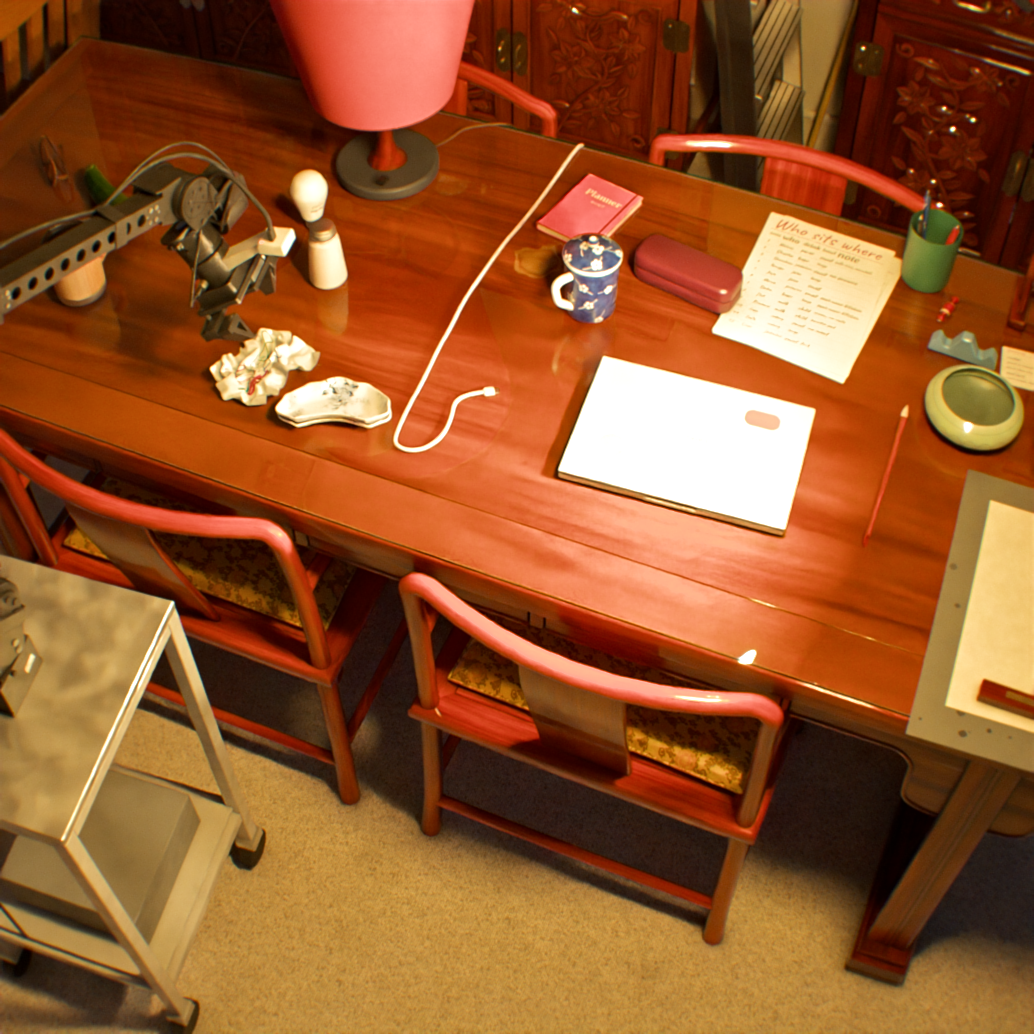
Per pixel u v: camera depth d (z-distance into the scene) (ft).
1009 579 6.022
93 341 6.977
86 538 7.716
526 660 5.898
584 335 6.942
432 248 7.323
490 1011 7.641
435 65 6.738
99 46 8.543
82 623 6.065
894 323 6.987
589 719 6.206
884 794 8.390
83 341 6.979
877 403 6.672
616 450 6.405
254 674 8.956
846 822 8.288
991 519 6.217
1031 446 6.510
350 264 7.262
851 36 10.976
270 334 6.912
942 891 6.831
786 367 6.810
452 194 7.576
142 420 6.657
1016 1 8.636
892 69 9.609
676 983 7.720
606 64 10.613
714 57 11.215
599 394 6.603
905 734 5.743
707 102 11.490
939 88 9.559
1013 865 8.070
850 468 6.439
